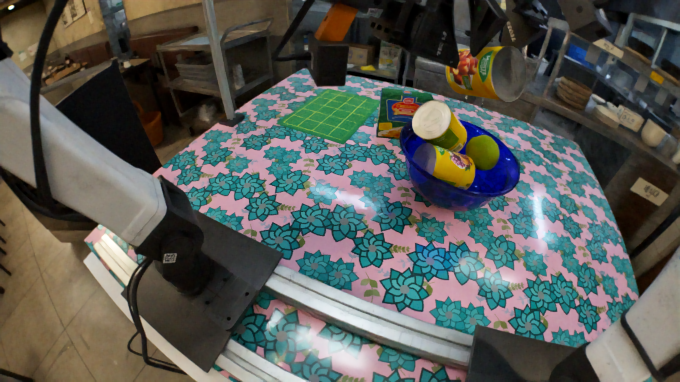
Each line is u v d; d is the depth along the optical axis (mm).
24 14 2484
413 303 345
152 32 1980
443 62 250
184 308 282
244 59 1834
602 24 126
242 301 289
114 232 177
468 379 219
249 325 316
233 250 353
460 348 265
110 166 160
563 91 828
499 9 211
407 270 386
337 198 497
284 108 768
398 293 358
